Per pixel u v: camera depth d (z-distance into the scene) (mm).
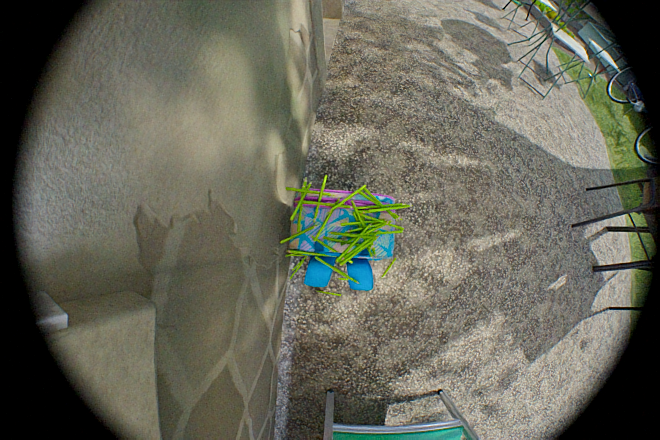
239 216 325
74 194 68
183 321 176
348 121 907
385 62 1032
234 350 298
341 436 375
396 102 941
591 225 740
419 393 581
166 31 105
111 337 64
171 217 166
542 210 779
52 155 51
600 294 617
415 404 566
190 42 137
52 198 54
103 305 73
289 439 520
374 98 947
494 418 501
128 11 67
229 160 271
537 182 822
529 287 679
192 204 200
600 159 879
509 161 855
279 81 400
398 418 549
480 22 1293
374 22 1181
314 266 365
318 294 712
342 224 354
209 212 236
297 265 735
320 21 600
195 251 209
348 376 618
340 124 903
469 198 803
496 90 1000
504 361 590
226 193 275
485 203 795
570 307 624
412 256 744
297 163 701
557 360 549
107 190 93
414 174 834
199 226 216
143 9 77
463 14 1319
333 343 659
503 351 605
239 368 310
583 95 1086
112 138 91
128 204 113
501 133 902
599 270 625
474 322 657
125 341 73
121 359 67
